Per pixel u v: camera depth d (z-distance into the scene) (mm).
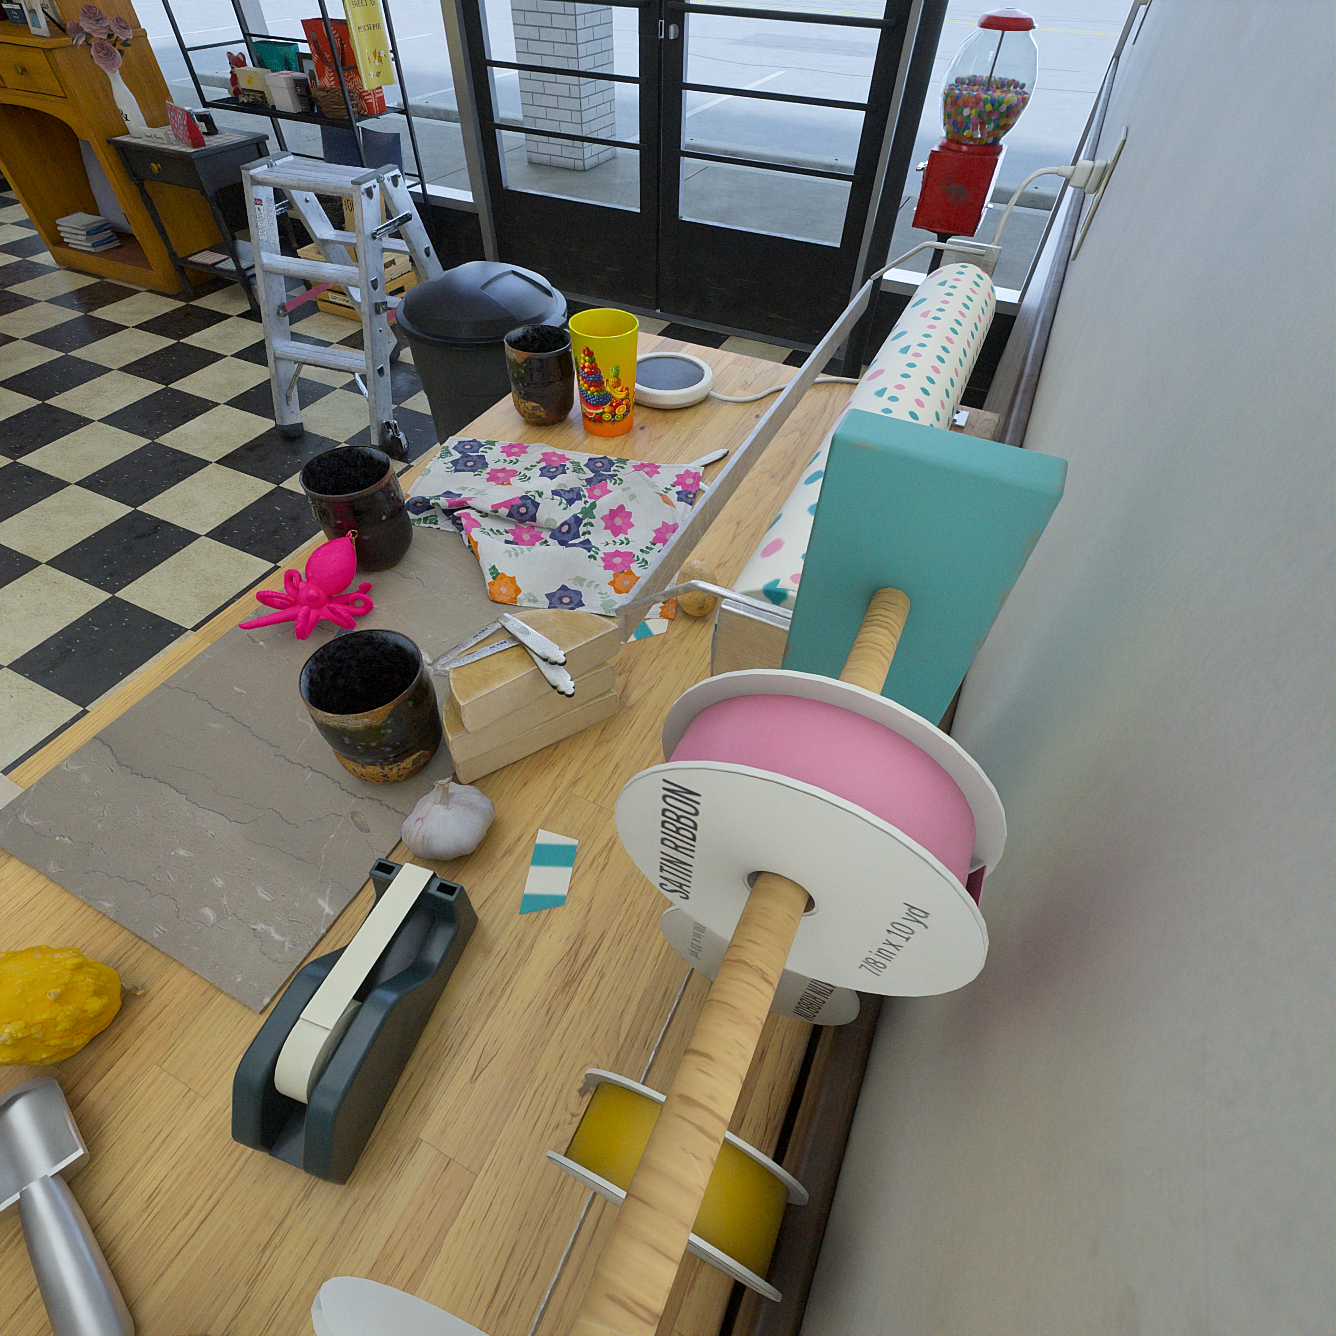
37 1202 335
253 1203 356
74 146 3441
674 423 881
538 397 826
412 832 455
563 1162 212
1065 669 208
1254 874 88
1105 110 1530
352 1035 350
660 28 2551
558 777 529
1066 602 237
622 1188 202
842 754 134
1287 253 156
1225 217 219
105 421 2549
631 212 3019
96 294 3307
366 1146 373
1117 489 226
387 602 648
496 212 3293
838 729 138
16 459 2374
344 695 507
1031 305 1528
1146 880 114
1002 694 286
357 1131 355
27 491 2254
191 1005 418
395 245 2330
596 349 767
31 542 2084
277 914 452
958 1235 135
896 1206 177
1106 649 177
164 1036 406
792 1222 242
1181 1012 92
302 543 2106
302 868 473
